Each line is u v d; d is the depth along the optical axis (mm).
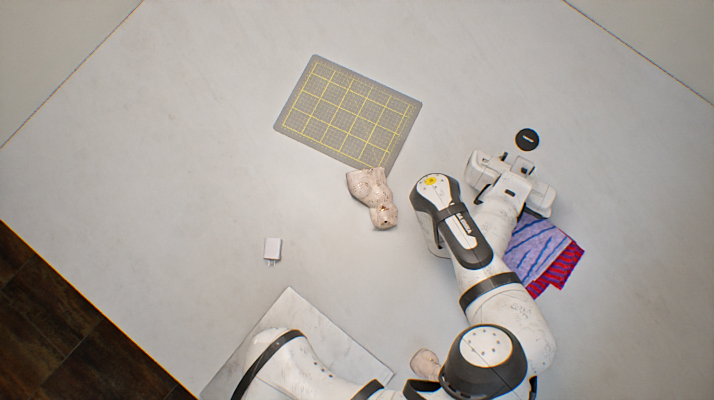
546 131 1254
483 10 1319
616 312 1167
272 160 1240
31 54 1145
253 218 1211
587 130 1254
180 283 1181
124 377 2002
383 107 1264
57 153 1244
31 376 2002
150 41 1303
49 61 1201
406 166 1236
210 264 1190
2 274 2082
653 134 1252
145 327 1161
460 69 1286
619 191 1223
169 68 1288
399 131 1251
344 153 1240
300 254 1194
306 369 766
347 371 1134
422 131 1254
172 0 1326
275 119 1260
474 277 864
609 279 1182
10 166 1238
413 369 1106
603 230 1205
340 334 1150
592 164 1237
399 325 1162
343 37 1304
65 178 1231
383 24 1311
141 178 1231
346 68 1284
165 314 1167
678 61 1232
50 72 1225
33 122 1260
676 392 1131
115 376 2003
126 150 1245
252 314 1167
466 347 696
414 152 1243
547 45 1300
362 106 1264
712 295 1174
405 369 1143
